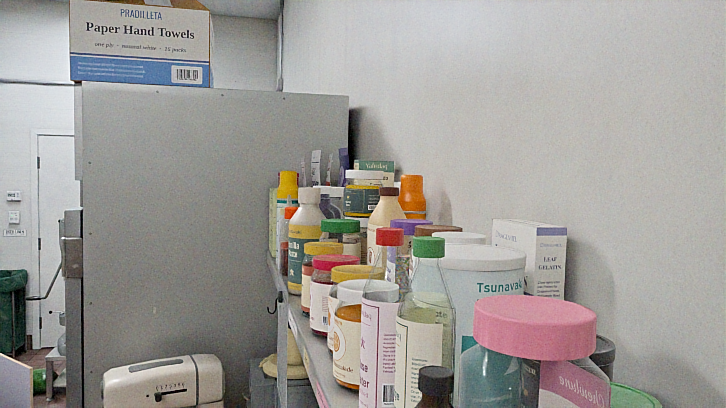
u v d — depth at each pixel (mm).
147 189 1816
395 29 1554
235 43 5681
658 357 587
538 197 820
